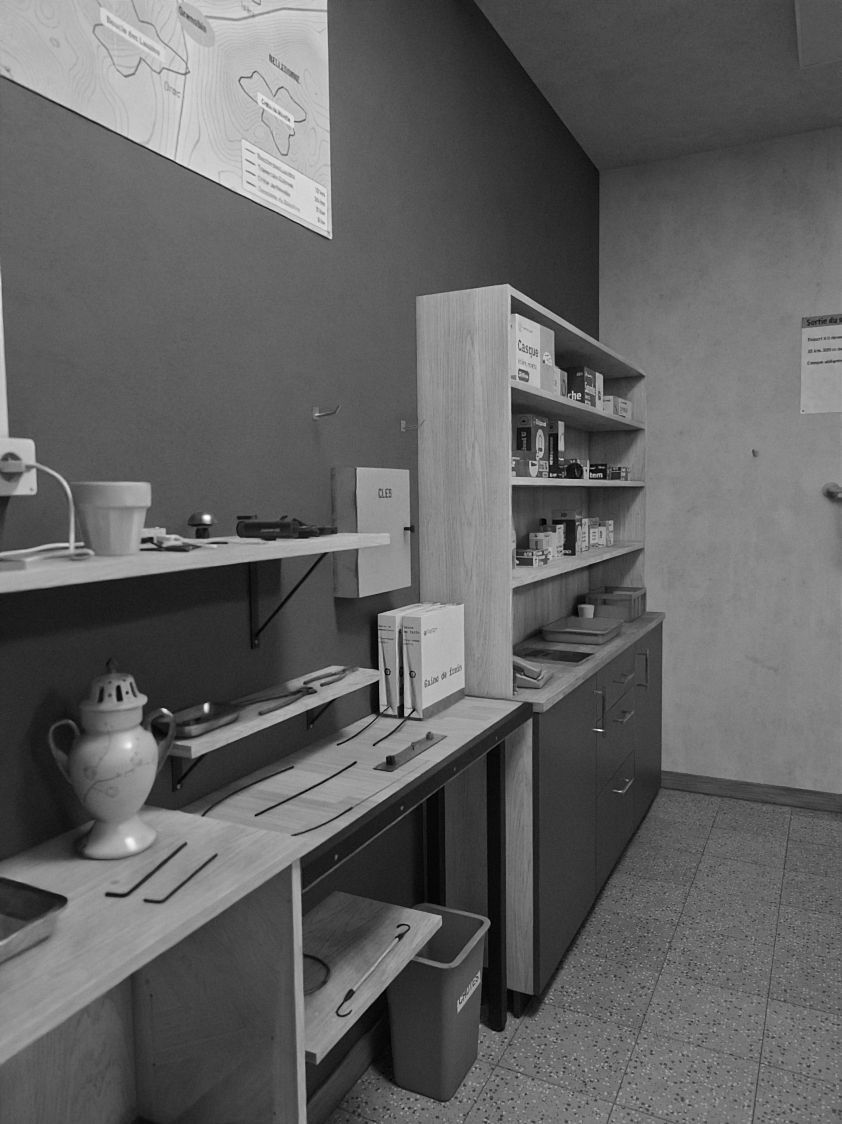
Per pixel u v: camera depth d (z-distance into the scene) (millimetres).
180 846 1181
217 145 1523
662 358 3895
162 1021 1341
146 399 1383
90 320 1276
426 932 1757
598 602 3714
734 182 3699
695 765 3962
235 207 1577
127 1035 1364
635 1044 2167
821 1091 1987
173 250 1432
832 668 3662
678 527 3918
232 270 1573
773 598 3751
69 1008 836
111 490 1059
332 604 1914
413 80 2222
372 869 2110
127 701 1163
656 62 2962
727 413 3782
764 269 3670
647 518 3980
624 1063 2095
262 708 1537
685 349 3845
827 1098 1964
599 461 3847
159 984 1338
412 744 1820
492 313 2163
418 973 1952
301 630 1804
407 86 2192
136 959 916
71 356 1245
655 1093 1988
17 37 1149
